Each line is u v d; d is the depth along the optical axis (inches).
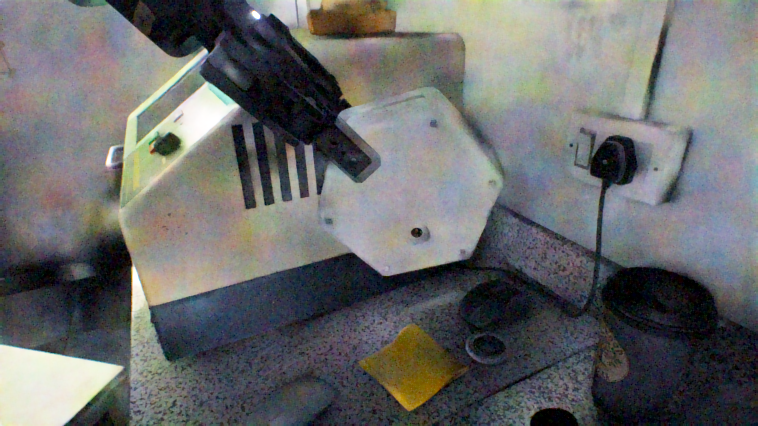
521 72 25.80
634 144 19.25
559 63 23.27
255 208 19.86
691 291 16.29
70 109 80.87
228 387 20.23
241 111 17.92
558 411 16.41
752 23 15.68
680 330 14.85
